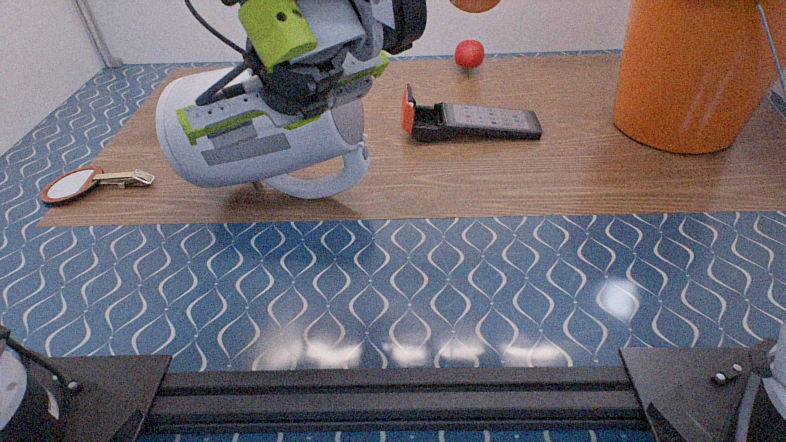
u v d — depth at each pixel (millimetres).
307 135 556
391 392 425
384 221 652
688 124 706
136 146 822
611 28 1038
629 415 408
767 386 323
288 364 488
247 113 396
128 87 1004
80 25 1016
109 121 894
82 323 538
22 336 528
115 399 400
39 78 900
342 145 572
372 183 718
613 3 1005
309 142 562
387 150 786
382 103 912
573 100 894
